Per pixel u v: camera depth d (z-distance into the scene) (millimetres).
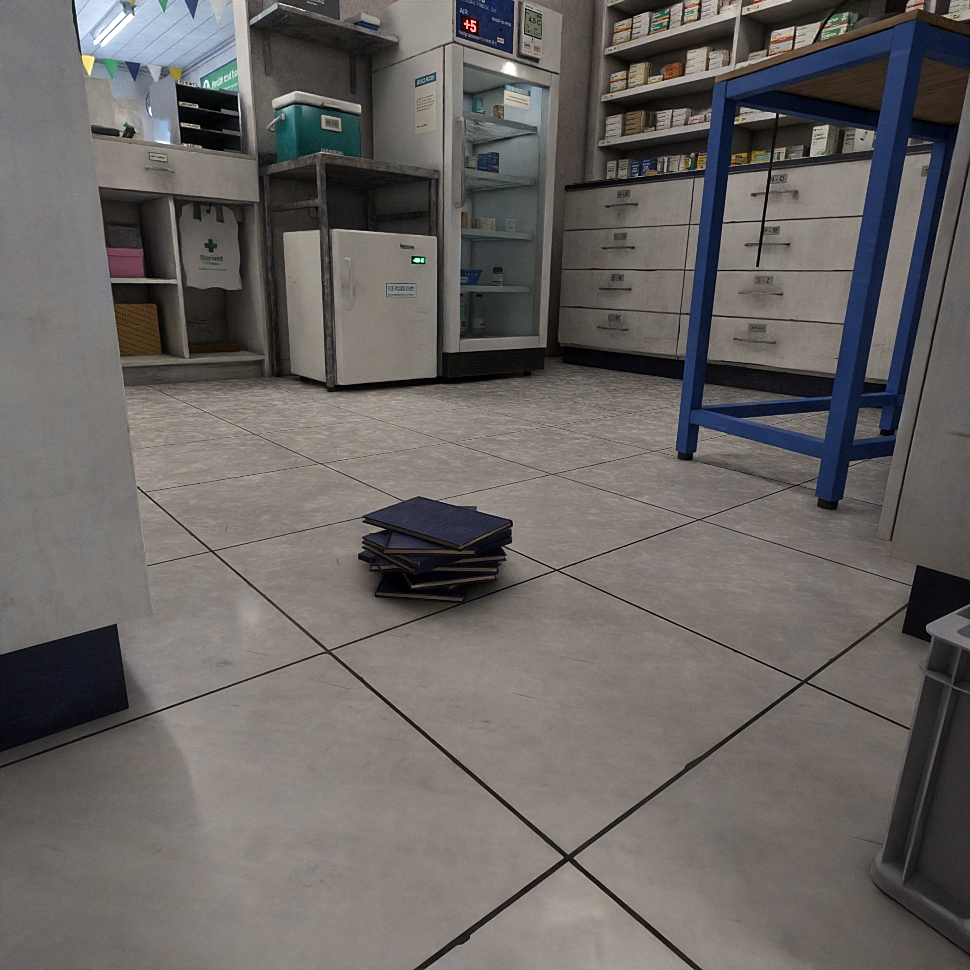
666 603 995
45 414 612
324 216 2556
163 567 1072
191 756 654
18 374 592
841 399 1378
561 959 468
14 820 573
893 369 2139
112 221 2930
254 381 2962
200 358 2880
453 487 1525
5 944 468
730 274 3030
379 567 982
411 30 2807
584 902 511
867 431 2252
